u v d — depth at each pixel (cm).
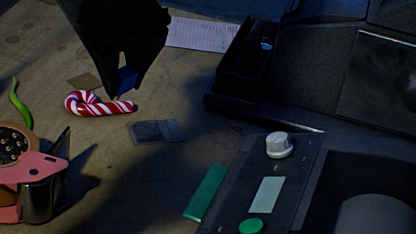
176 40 112.2
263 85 101.1
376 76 90.6
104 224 76.9
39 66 101.1
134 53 71.4
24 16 112.7
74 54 105.0
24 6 115.6
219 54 110.7
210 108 98.1
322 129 94.1
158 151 88.7
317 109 96.8
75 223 76.4
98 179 82.8
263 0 334.0
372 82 91.3
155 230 77.2
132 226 77.2
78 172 83.3
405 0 85.3
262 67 96.4
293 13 93.6
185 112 96.5
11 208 76.1
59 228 75.4
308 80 94.6
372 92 92.1
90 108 91.8
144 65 70.8
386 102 92.3
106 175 83.6
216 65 107.8
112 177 83.5
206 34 115.2
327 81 93.9
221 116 96.8
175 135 91.9
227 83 94.7
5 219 74.5
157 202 81.0
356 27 88.3
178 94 99.9
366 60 89.8
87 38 66.3
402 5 84.5
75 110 91.7
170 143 90.4
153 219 78.6
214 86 95.7
